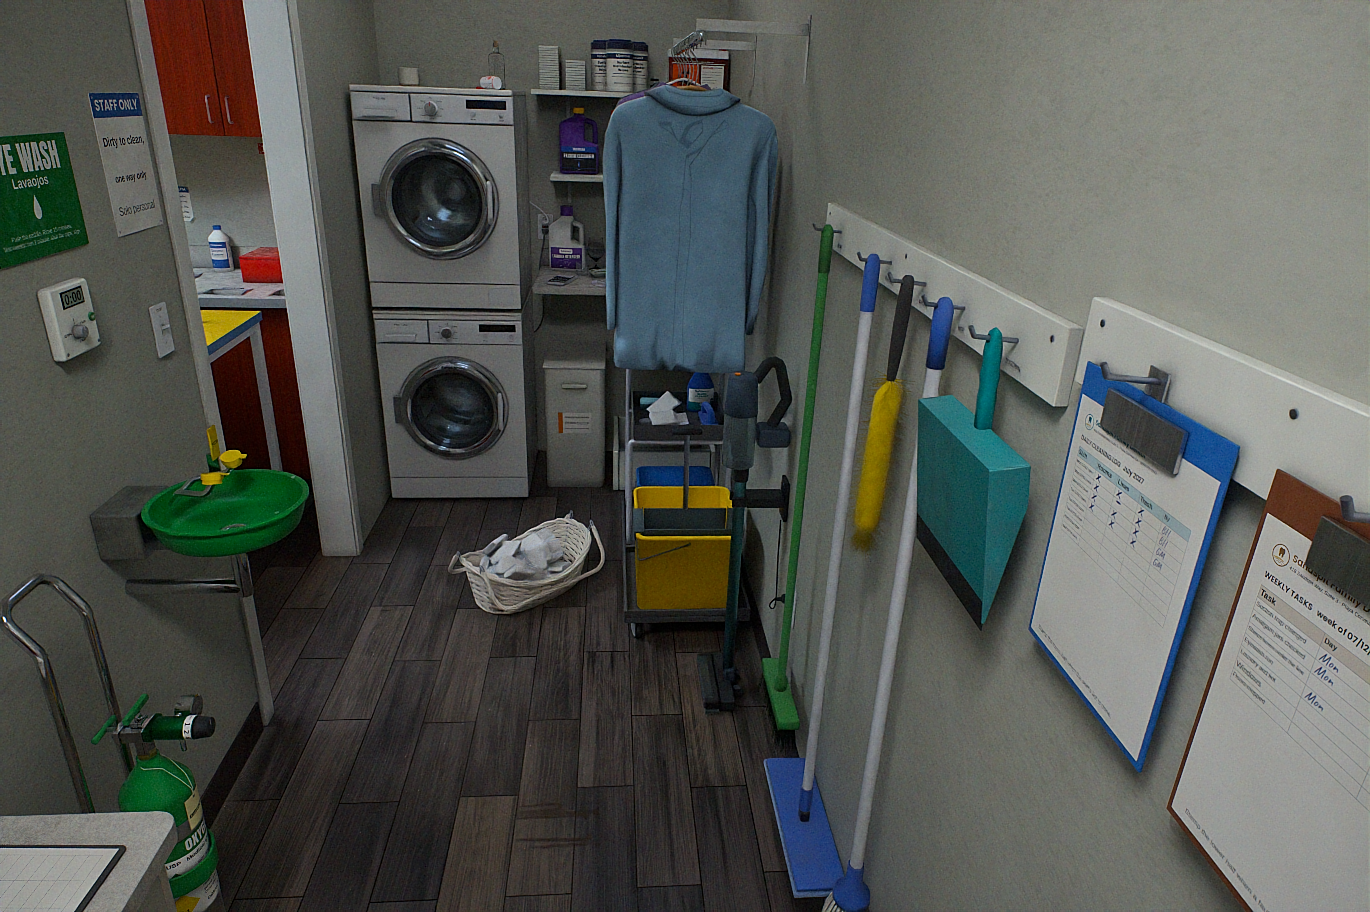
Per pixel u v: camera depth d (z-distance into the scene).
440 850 2.112
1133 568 0.792
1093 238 0.907
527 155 3.843
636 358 2.619
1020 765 1.067
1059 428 0.976
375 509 3.678
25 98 1.475
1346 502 0.499
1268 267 0.665
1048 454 1.000
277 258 3.678
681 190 2.471
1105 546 0.836
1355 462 0.566
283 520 1.698
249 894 1.978
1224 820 0.673
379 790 2.283
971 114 1.215
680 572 2.843
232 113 3.445
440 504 3.850
